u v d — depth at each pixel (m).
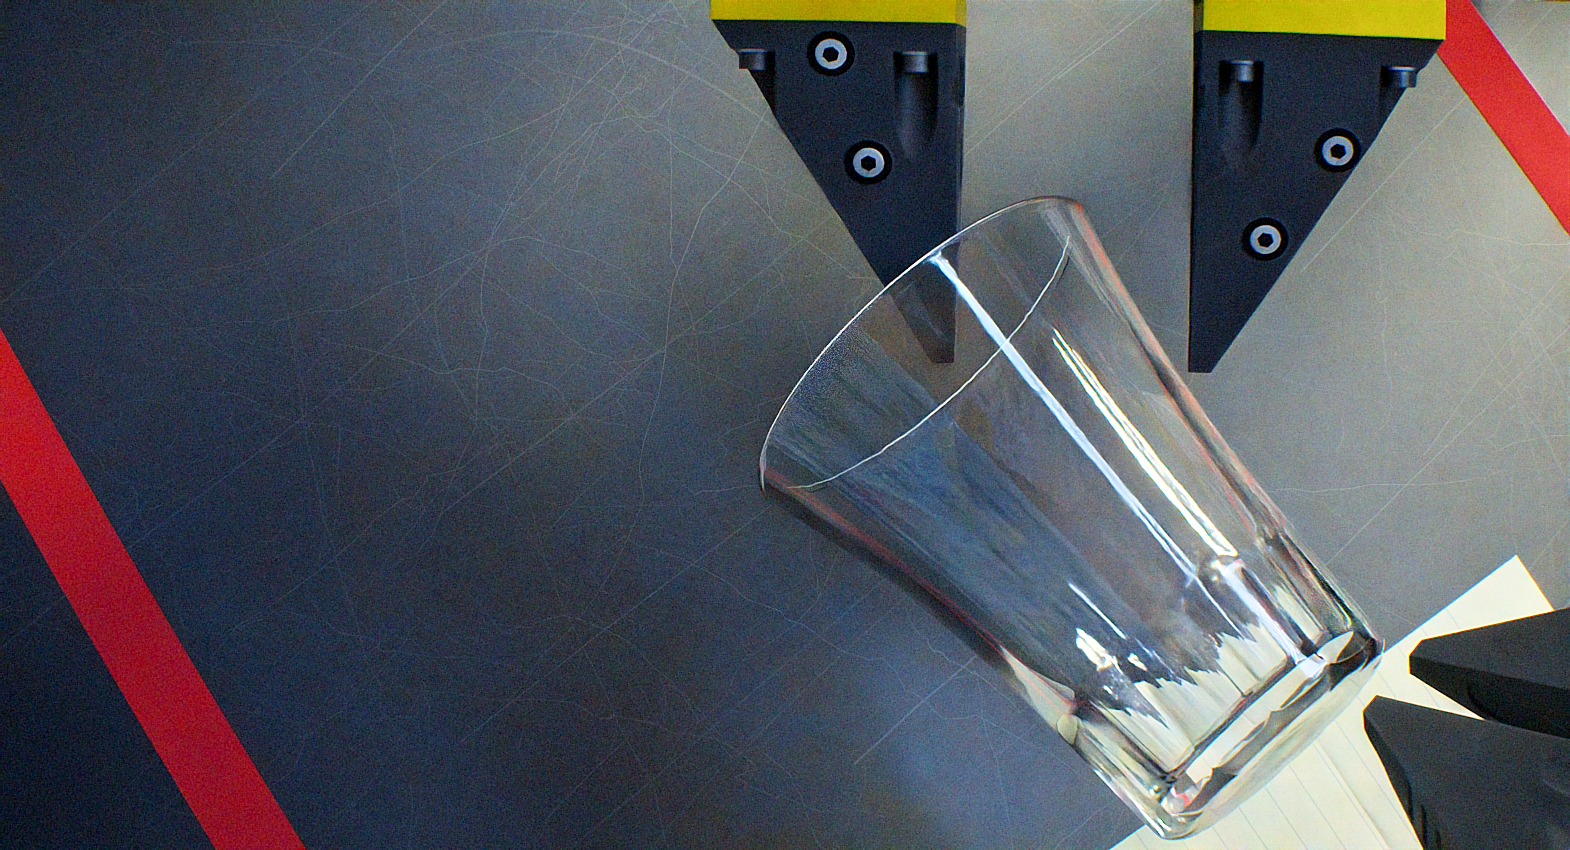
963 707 0.625
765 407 0.641
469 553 0.624
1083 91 0.671
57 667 0.607
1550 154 0.680
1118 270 0.659
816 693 0.623
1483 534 0.649
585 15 0.664
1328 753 0.630
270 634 0.614
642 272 0.647
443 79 0.656
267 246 0.640
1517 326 0.666
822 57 0.439
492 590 0.622
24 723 0.603
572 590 0.624
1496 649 0.413
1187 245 0.663
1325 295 0.663
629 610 0.624
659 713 0.618
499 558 0.625
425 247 0.644
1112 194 0.664
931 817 0.617
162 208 0.640
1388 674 0.637
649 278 0.647
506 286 0.643
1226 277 0.450
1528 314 0.667
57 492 0.618
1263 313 0.660
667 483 0.633
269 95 0.651
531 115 0.656
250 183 0.644
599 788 0.612
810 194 0.657
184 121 0.647
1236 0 0.427
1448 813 0.387
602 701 0.618
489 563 0.624
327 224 0.643
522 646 0.619
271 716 0.609
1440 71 0.683
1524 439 0.657
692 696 0.620
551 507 0.629
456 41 0.659
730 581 0.628
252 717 0.609
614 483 0.632
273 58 0.654
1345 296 0.663
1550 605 0.646
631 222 0.650
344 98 0.652
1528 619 0.415
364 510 0.625
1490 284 0.668
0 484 0.618
